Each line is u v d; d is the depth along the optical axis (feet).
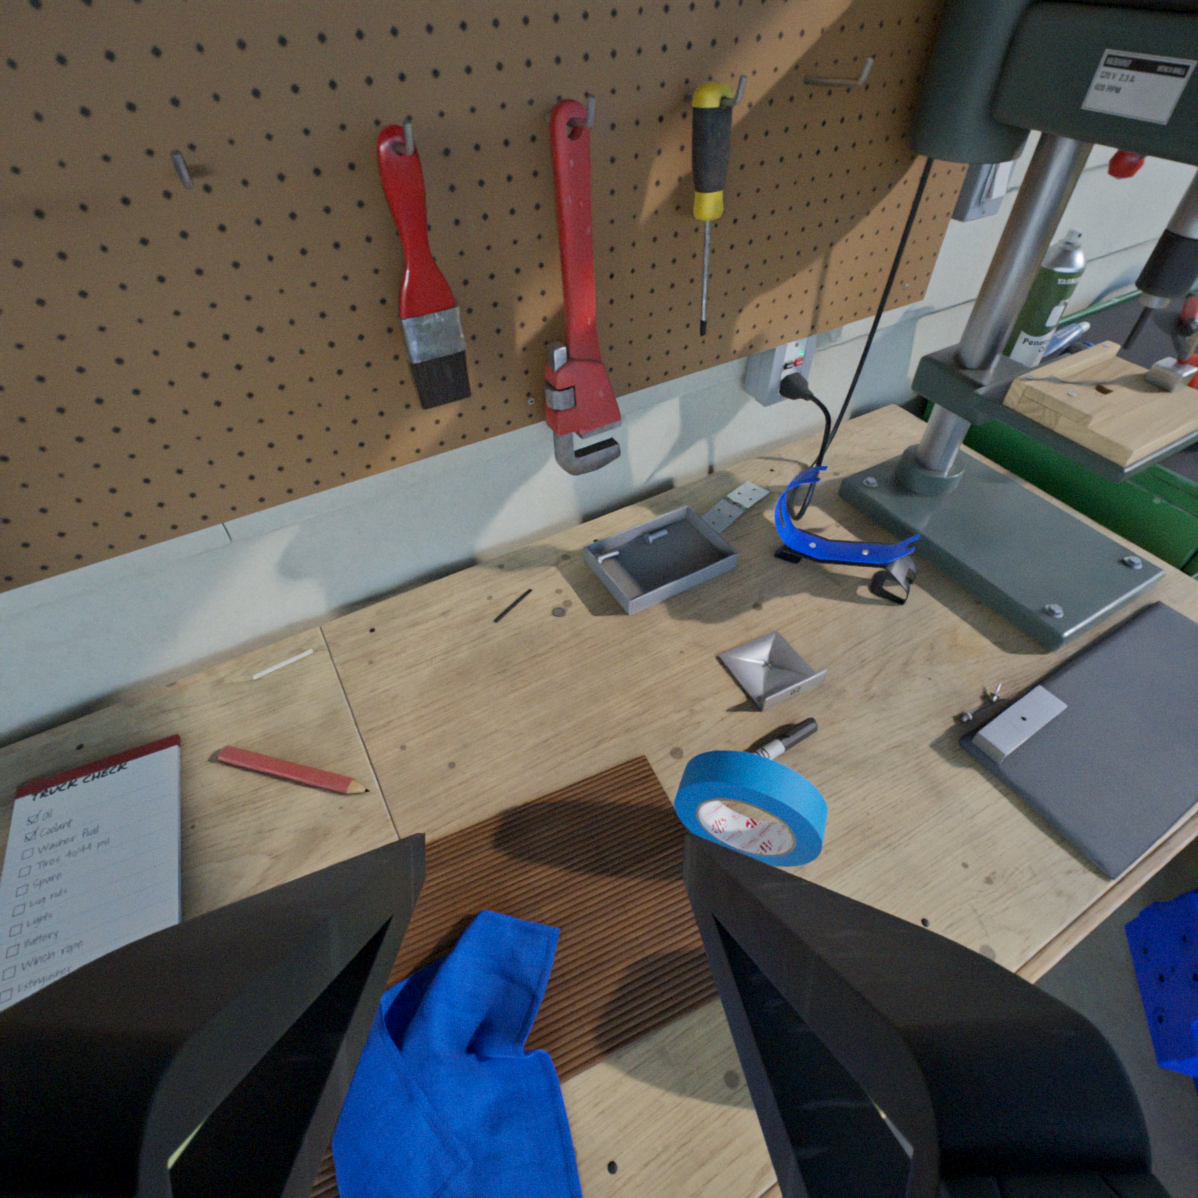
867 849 1.945
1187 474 2.911
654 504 3.069
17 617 2.119
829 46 2.101
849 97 2.250
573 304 2.006
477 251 1.934
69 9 1.269
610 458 2.441
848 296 2.842
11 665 2.192
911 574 2.733
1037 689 2.236
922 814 2.018
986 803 2.040
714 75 1.972
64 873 1.903
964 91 2.150
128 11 1.308
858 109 2.297
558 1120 1.513
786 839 1.820
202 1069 0.206
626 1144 1.489
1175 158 1.756
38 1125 0.181
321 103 1.546
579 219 1.862
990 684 2.347
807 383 2.948
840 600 2.637
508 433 2.610
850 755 2.159
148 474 1.850
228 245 1.622
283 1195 0.264
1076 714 2.232
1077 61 1.850
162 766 2.138
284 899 0.308
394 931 0.382
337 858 1.945
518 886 1.873
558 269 2.096
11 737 2.326
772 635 2.503
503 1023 1.603
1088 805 2.005
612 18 1.744
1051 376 2.259
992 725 2.141
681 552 2.822
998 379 2.519
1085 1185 0.189
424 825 2.012
